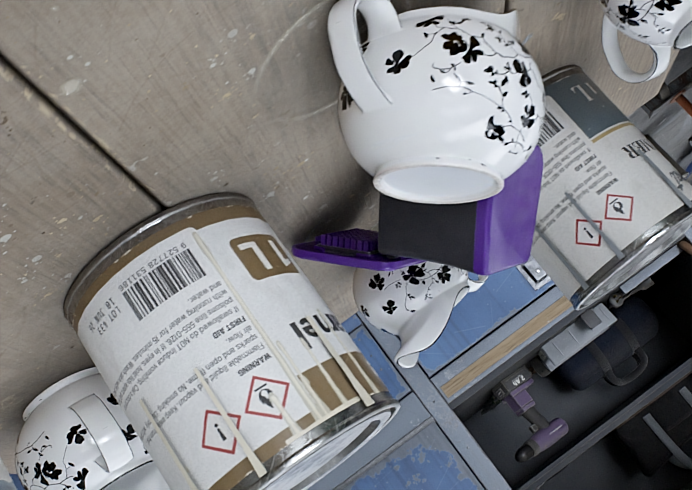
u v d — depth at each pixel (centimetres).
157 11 27.5
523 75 33.3
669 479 310.2
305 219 50.4
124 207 36.5
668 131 556.3
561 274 55.1
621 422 279.1
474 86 32.2
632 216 51.7
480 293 252.2
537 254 56.5
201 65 31.4
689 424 285.4
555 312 249.2
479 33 33.0
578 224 52.9
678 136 593.7
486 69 32.4
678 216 51.6
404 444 242.4
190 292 37.0
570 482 314.1
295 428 34.9
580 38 53.9
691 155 702.3
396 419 246.3
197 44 30.2
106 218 36.3
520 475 317.0
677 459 303.5
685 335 320.4
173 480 36.9
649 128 511.7
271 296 37.9
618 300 252.9
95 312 38.3
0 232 32.3
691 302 293.8
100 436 42.7
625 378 304.6
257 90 35.2
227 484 34.8
